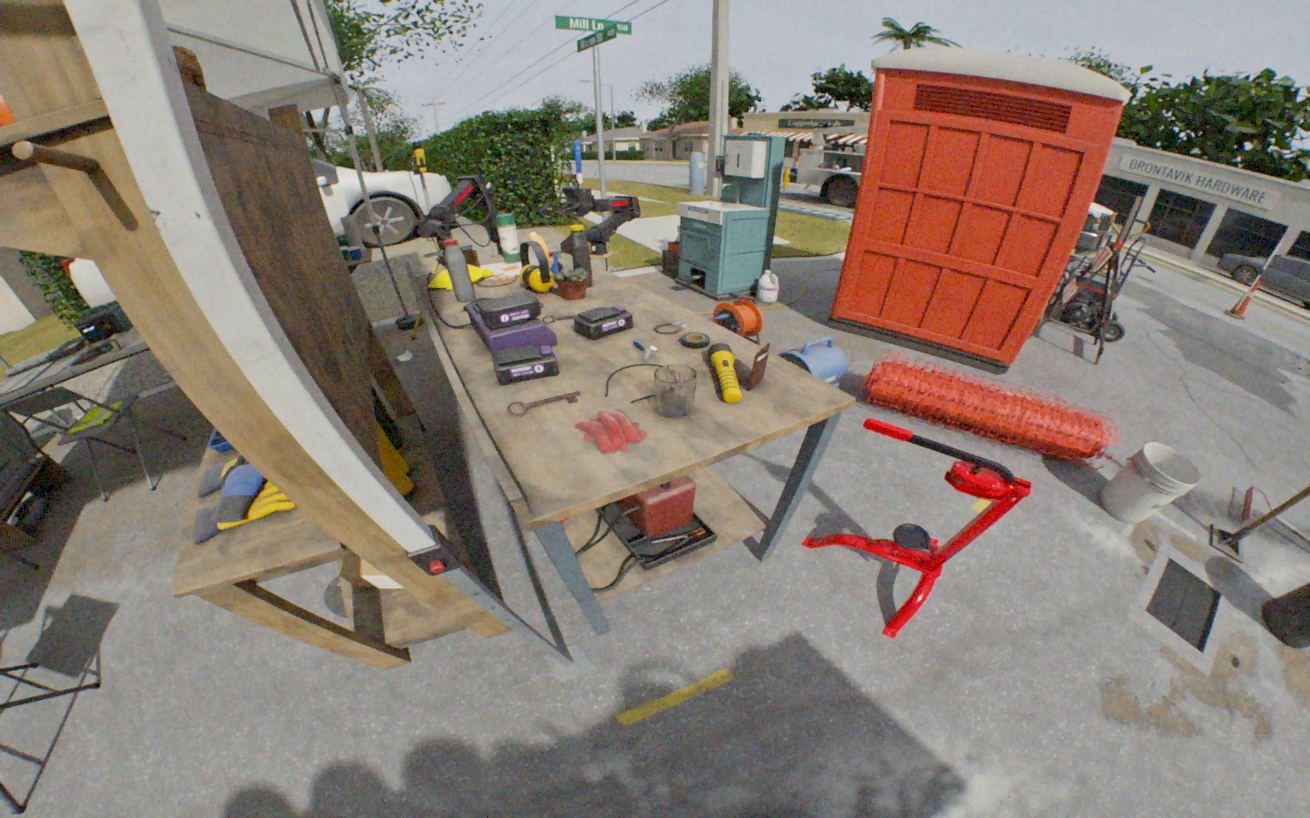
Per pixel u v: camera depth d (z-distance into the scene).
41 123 0.120
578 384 0.847
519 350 0.858
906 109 1.670
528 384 0.849
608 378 0.857
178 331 0.300
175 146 0.119
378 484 0.330
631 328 1.062
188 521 0.579
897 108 1.692
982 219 1.854
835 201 8.690
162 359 0.304
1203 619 0.850
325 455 0.286
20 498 1.175
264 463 0.440
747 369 0.892
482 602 0.551
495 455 0.579
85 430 1.232
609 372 0.885
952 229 1.987
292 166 0.754
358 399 0.834
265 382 0.229
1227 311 4.448
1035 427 1.623
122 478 1.393
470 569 1.161
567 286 1.192
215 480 0.657
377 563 0.658
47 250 0.183
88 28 0.060
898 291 2.415
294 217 0.715
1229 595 0.879
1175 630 0.854
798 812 0.598
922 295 2.340
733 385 0.786
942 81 1.460
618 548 1.152
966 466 0.877
